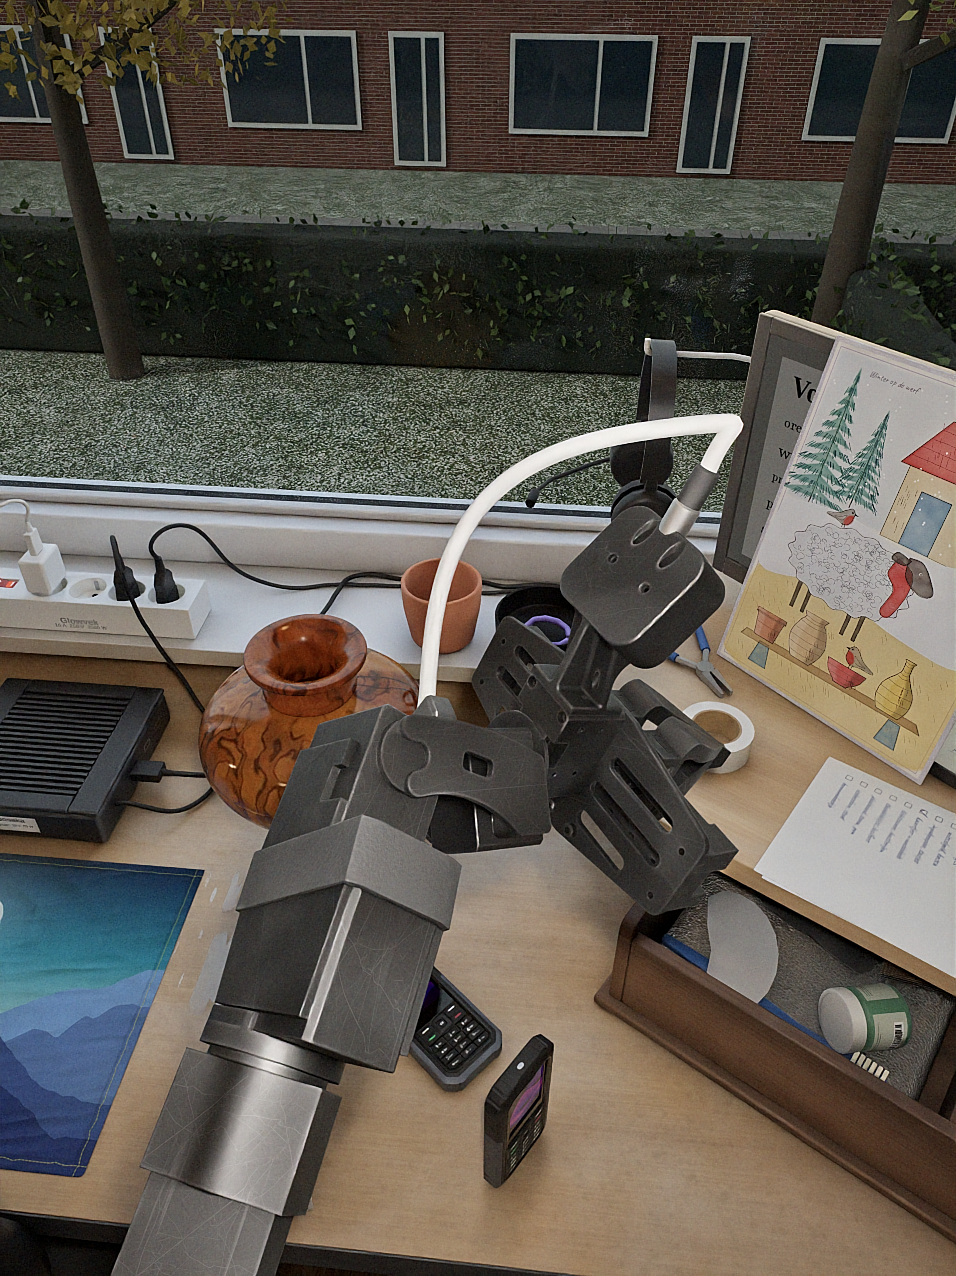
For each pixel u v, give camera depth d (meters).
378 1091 0.739
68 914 0.864
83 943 0.841
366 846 0.287
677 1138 0.712
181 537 1.117
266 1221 0.267
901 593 0.755
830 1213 0.672
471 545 1.084
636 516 0.362
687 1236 0.660
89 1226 0.670
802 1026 0.720
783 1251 0.653
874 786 0.771
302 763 0.346
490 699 0.455
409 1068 0.754
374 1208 0.674
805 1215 0.671
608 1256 0.651
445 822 0.367
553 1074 0.750
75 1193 0.681
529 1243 0.657
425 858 0.299
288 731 0.697
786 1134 0.715
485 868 0.907
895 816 0.746
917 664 0.755
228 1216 0.269
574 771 0.394
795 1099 0.704
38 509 1.126
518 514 1.097
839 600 0.797
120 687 1.034
